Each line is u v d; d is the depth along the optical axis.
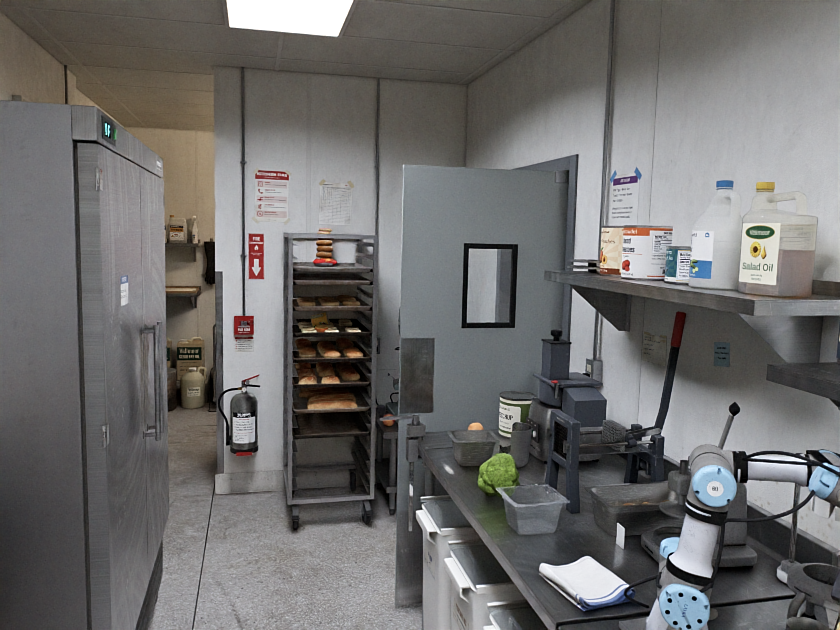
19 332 1.812
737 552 1.859
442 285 3.208
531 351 3.343
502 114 4.163
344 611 3.303
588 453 2.307
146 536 2.594
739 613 1.631
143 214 2.546
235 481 4.750
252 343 4.684
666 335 2.515
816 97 1.842
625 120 2.788
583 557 1.840
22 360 1.821
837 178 1.777
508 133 4.066
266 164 4.579
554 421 2.320
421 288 3.188
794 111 1.917
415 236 3.155
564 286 3.309
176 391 7.619
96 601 1.936
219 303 4.606
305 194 4.658
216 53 4.120
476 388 3.301
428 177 3.138
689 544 1.331
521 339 3.324
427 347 3.224
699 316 2.329
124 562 2.153
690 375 2.377
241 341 4.666
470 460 2.614
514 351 3.323
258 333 4.687
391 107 4.726
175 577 3.587
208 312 7.616
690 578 1.319
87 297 1.844
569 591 1.663
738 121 2.139
